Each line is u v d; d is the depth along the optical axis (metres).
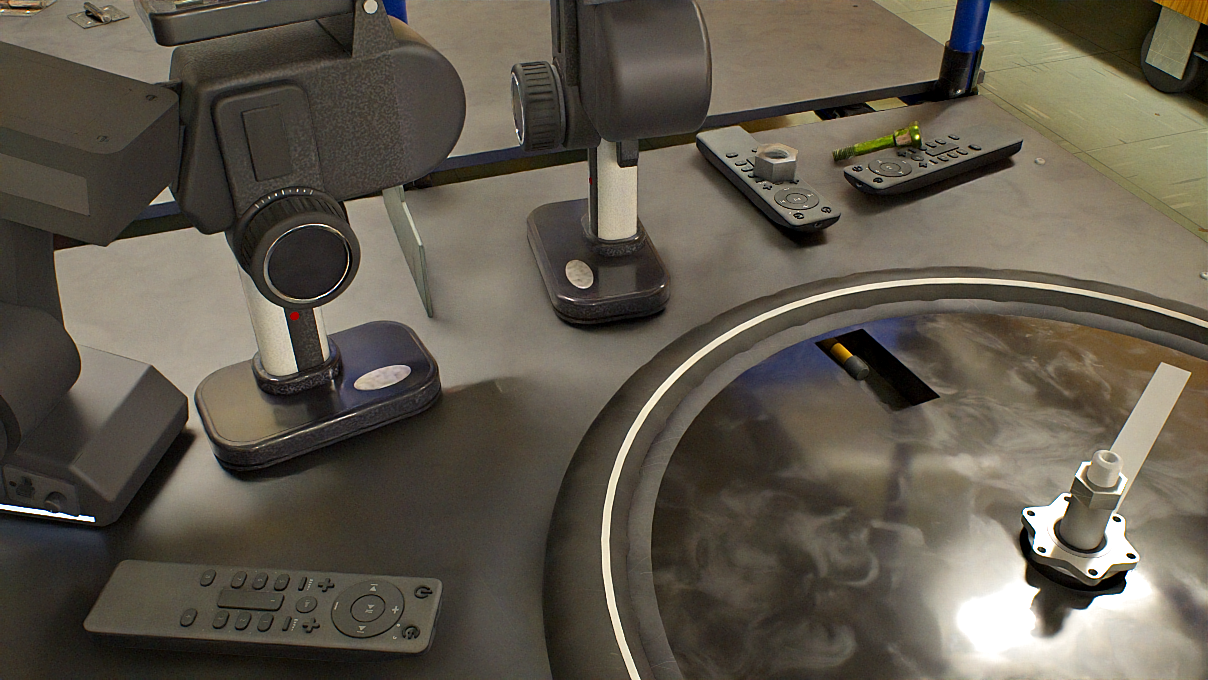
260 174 0.507
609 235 0.713
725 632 0.454
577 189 0.833
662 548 0.493
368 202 0.819
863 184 0.803
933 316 0.638
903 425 0.556
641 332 0.681
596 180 0.693
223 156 0.498
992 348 0.610
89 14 1.153
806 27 1.104
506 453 0.592
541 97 0.632
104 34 1.108
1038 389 0.579
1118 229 0.777
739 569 0.481
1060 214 0.795
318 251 0.517
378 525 0.550
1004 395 0.575
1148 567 0.476
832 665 0.439
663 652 0.444
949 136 0.857
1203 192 1.130
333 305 0.709
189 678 0.477
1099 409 0.565
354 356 0.631
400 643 0.468
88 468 0.531
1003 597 0.463
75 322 0.696
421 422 0.614
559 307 0.685
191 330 0.688
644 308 0.686
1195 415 0.561
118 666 0.482
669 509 0.513
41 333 0.502
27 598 0.514
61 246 1.066
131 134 0.437
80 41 1.093
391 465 0.585
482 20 1.130
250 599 0.487
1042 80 1.366
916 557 0.483
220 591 0.492
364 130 0.532
